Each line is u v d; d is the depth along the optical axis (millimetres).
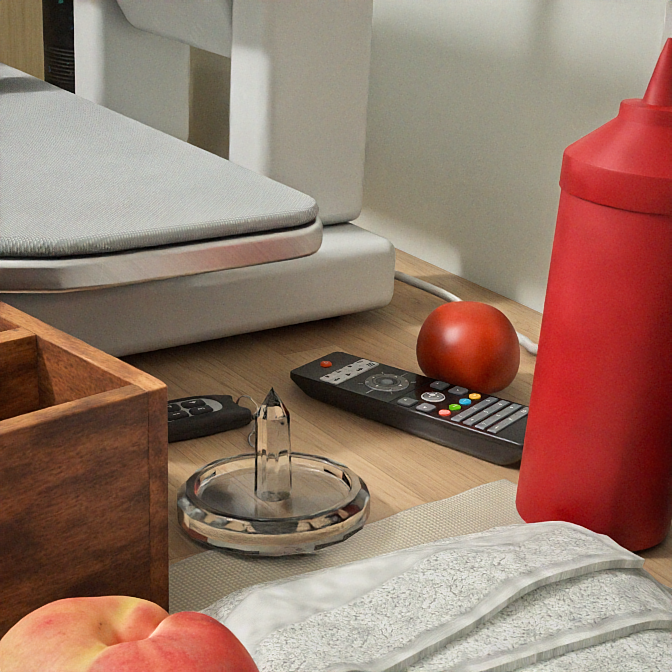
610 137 598
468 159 1017
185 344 848
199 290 835
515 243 988
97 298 796
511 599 534
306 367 810
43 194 733
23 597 506
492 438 721
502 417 743
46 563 509
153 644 414
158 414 527
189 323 838
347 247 899
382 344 893
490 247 1012
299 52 874
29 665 415
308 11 868
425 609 525
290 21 863
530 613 534
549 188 948
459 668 497
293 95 882
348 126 916
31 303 774
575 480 629
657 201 580
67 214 698
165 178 779
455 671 495
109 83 1087
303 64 879
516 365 796
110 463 517
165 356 854
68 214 698
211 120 1340
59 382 571
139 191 749
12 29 1319
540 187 955
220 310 849
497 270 1010
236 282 849
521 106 958
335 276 893
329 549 630
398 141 1087
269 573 608
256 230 716
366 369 808
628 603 547
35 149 832
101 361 549
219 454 724
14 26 1319
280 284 869
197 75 1349
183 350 865
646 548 643
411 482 704
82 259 662
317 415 779
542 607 538
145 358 849
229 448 731
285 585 532
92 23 1069
